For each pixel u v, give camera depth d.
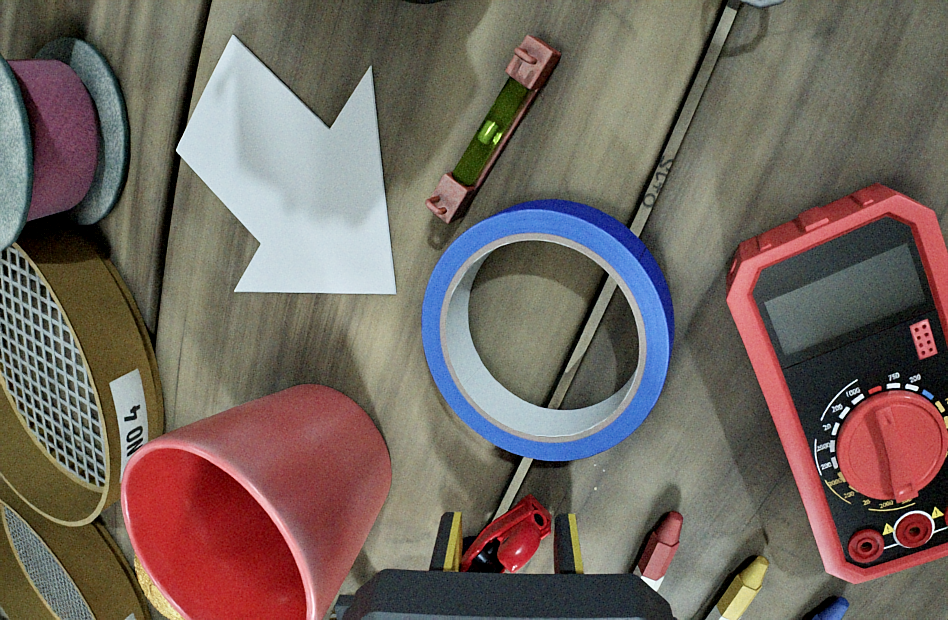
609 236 0.221
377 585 0.215
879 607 0.248
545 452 0.257
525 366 0.276
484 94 0.246
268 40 0.272
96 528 0.446
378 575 0.221
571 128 0.238
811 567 0.255
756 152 0.216
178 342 0.352
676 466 0.265
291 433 0.261
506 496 0.906
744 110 0.213
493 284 0.270
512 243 0.261
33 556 0.510
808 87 0.203
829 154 0.207
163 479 0.277
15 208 0.274
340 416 0.294
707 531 0.268
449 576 0.219
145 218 0.333
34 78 0.277
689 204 0.231
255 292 0.318
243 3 0.271
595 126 0.235
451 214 0.251
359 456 0.286
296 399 0.291
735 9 0.628
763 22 0.201
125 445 0.344
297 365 0.323
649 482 0.271
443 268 0.249
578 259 0.253
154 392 0.359
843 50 0.194
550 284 0.260
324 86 0.270
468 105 0.250
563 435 0.253
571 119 0.237
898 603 0.244
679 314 0.245
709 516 0.266
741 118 0.215
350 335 0.305
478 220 0.263
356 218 0.282
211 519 0.304
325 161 0.279
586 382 0.268
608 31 0.222
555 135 0.241
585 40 0.226
